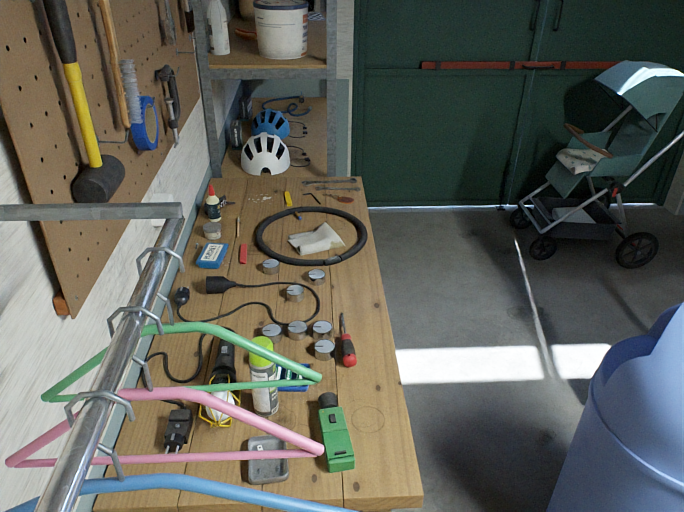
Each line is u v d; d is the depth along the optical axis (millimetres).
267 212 1905
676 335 1198
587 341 2705
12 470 724
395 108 3497
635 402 1223
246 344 578
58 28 753
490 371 2521
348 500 992
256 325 1392
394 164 3707
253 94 3220
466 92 3466
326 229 1758
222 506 981
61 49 768
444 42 3293
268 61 2008
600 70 3414
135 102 1034
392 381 1234
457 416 2296
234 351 1274
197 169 1920
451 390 2419
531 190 3874
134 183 1161
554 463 2107
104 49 1006
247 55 2083
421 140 3624
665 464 1199
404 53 3315
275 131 2601
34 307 789
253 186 2079
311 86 3213
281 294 1505
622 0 3219
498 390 2422
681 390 1146
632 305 2956
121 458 529
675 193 3822
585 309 2921
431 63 3306
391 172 3738
